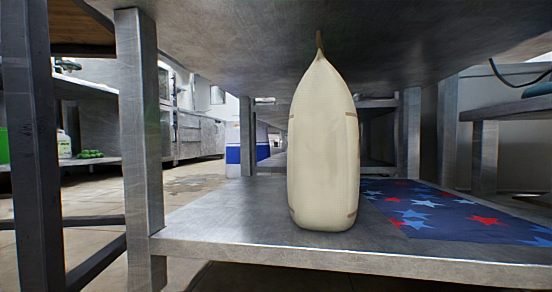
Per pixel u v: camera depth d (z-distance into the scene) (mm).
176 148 2564
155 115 330
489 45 437
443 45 433
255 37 389
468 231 320
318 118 314
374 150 1669
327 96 307
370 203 472
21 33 222
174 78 2371
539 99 457
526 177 774
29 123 227
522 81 754
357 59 498
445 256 252
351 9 311
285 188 641
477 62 530
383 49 446
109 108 1952
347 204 308
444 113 741
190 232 328
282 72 585
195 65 524
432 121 894
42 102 237
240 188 649
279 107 933
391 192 568
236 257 292
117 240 391
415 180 744
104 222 515
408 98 767
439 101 765
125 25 301
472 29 374
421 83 711
